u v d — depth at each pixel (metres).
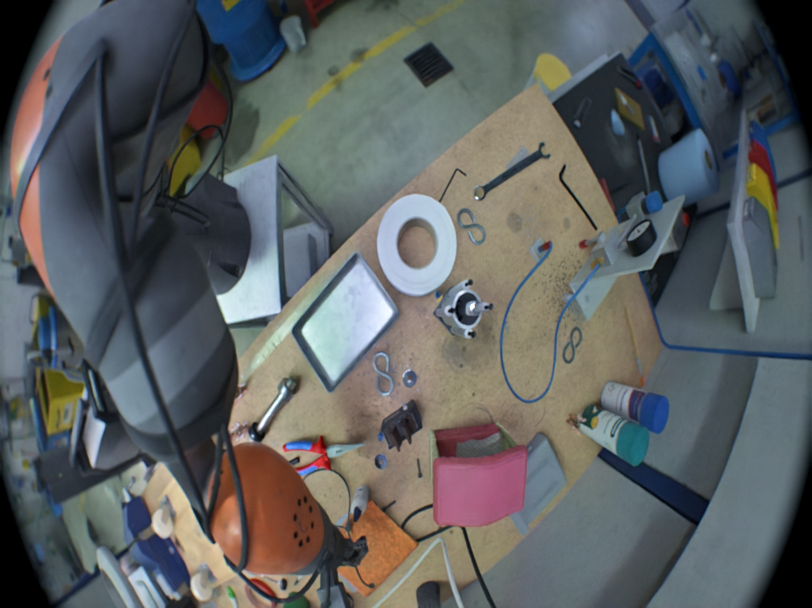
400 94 1.498
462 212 0.581
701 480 0.244
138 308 0.124
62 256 0.071
